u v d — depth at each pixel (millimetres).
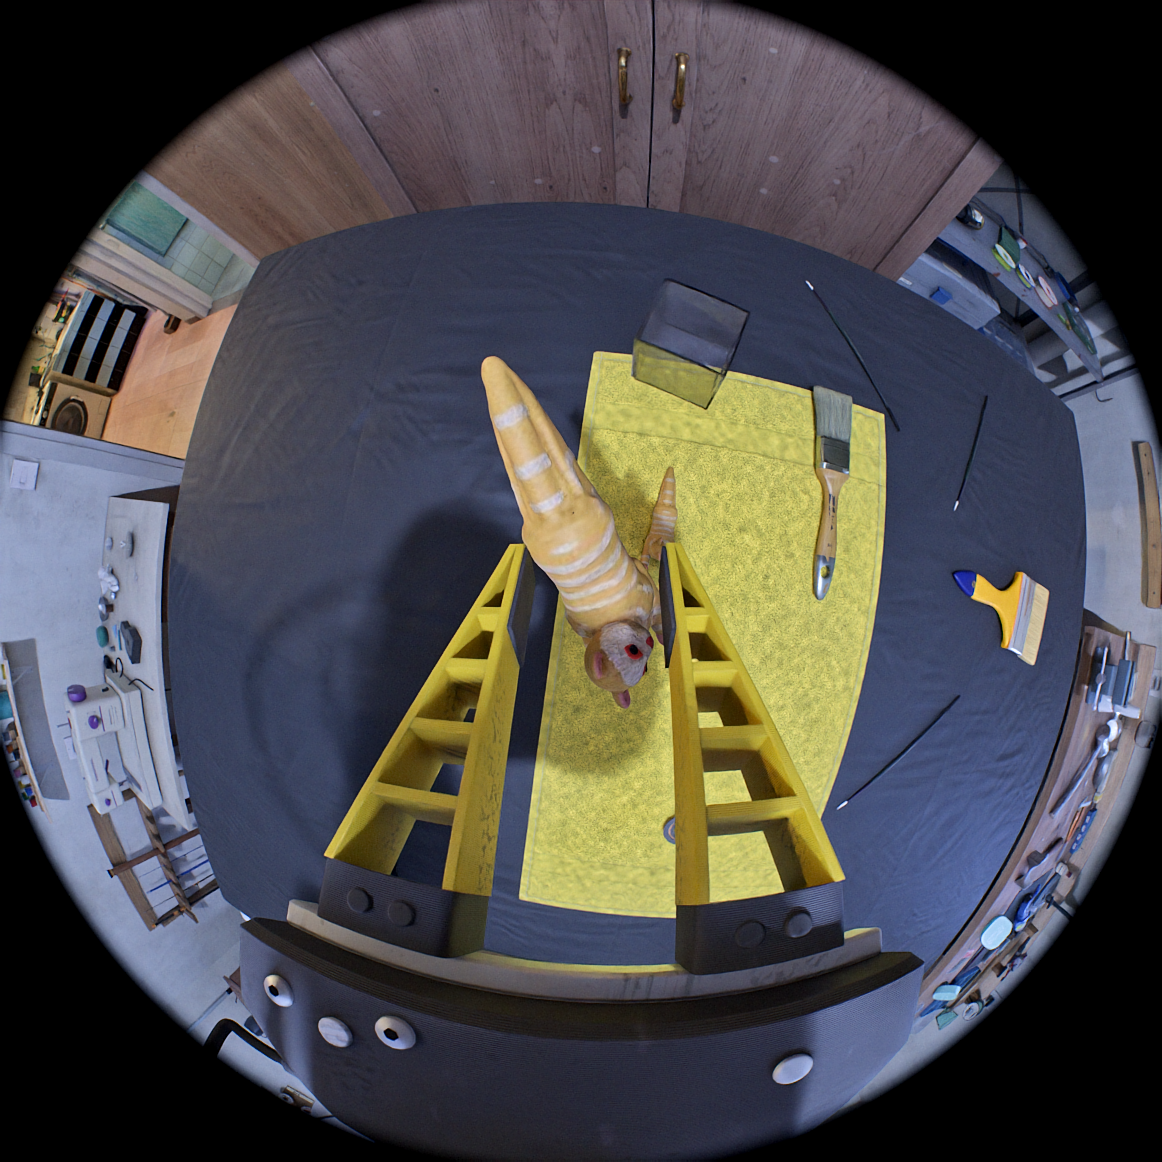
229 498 425
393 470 402
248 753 430
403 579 402
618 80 238
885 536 360
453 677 85
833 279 356
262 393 420
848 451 341
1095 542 559
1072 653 319
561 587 105
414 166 441
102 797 433
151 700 654
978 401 339
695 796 60
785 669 368
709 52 166
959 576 342
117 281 692
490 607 93
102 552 681
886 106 131
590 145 406
